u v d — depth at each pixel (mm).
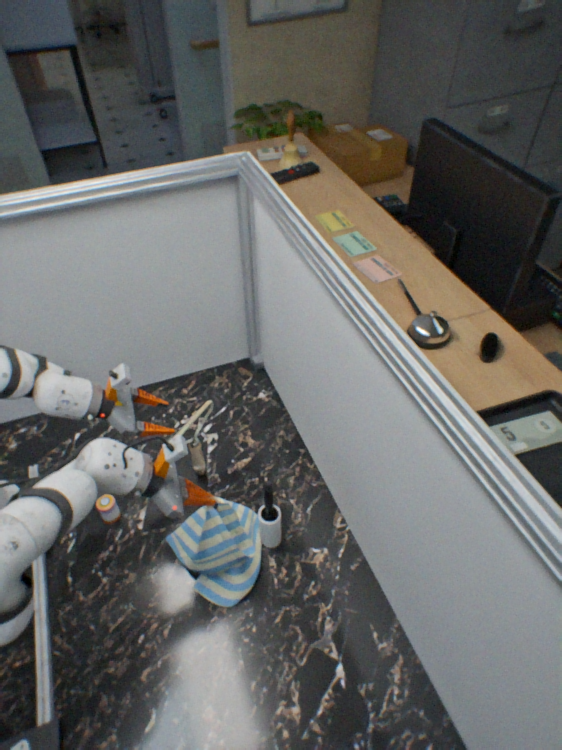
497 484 529
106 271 1206
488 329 1093
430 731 882
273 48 2297
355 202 1503
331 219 1439
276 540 1102
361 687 929
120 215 1129
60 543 1152
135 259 1209
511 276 1268
